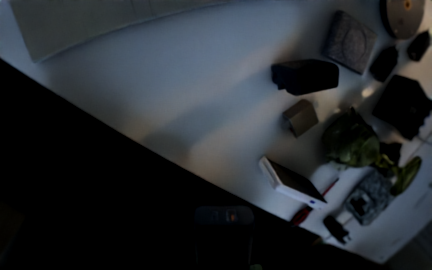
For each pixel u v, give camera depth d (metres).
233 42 0.262
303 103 0.310
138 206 0.304
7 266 1.016
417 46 0.281
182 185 0.391
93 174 0.274
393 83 0.324
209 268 0.114
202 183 0.420
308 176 0.418
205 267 0.114
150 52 0.251
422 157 0.496
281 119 0.335
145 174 0.353
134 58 0.251
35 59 0.207
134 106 0.283
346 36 0.259
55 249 1.424
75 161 0.258
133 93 0.273
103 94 0.265
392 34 0.267
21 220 1.082
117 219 0.270
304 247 1.994
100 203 0.261
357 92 0.334
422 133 0.444
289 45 0.275
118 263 1.667
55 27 0.196
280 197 0.434
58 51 0.211
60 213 1.264
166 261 1.741
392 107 0.319
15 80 0.796
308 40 0.274
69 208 1.252
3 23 0.185
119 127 0.294
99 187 0.272
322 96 0.326
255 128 0.335
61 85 0.246
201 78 0.280
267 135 0.346
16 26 0.192
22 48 0.208
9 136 0.923
